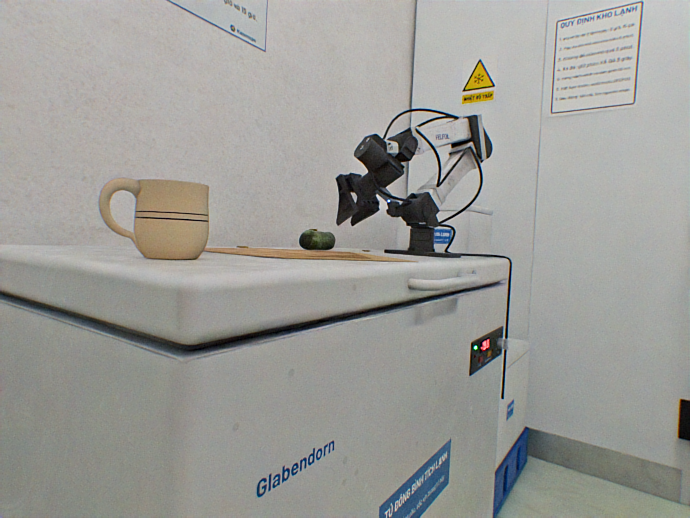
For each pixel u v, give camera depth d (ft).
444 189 3.658
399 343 2.280
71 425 1.581
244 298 1.359
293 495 1.632
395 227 6.870
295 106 4.810
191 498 1.260
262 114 4.412
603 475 5.431
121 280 1.388
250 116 4.283
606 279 5.424
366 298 1.958
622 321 5.329
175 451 1.243
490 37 6.236
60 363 1.632
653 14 5.161
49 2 2.833
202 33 3.778
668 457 5.082
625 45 5.307
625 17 5.309
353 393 1.938
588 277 5.536
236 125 4.145
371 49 6.011
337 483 1.873
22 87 2.735
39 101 2.811
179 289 1.217
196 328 1.224
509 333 6.092
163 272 1.308
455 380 3.017
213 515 1.321
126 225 3.322
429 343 2.605
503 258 3.953
